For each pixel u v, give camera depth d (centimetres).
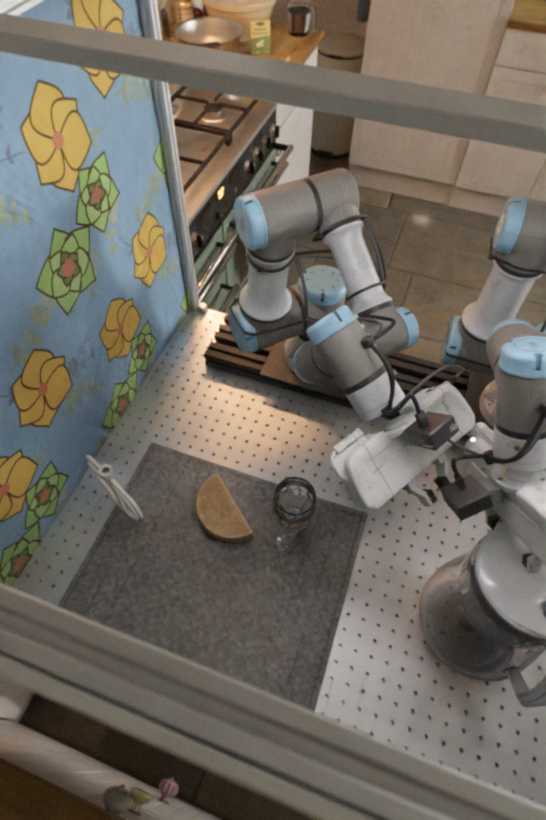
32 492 83.9
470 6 218.6
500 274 76.0
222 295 180.9
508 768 72.9
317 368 68.4
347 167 315.9
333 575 87.7
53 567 88.3
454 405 67.3
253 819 137.2
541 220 67.8
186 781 141.7
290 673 79.1
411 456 64.5
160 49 41.0
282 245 73.2
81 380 88.0
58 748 122.7
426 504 66.3
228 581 86.9
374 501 62.2
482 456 60.6
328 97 37.8
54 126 65.4
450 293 253.5
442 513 94.8
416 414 58.8
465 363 89.9
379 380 62.7
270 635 82.1
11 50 43.5
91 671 17.2
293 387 109.0
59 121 65.9
